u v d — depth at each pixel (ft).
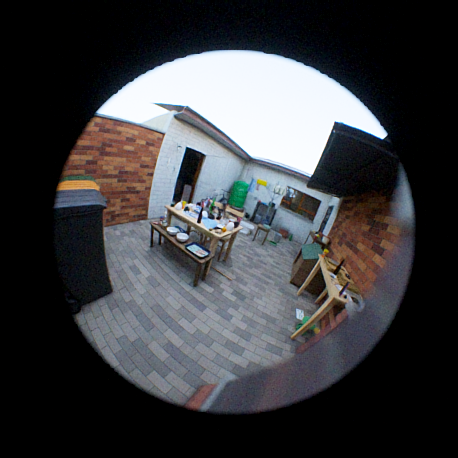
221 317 4.350
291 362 0.420
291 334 4.149
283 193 10.332
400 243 0.190
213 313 4.416
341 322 0.322
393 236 2.462
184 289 5.014
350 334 0.237
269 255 10.790
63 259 1.366
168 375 1.798
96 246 2.293
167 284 4.875
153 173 8.000
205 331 3.590
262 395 0.328
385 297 0.184
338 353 0.223
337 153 3.323
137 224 8.106
